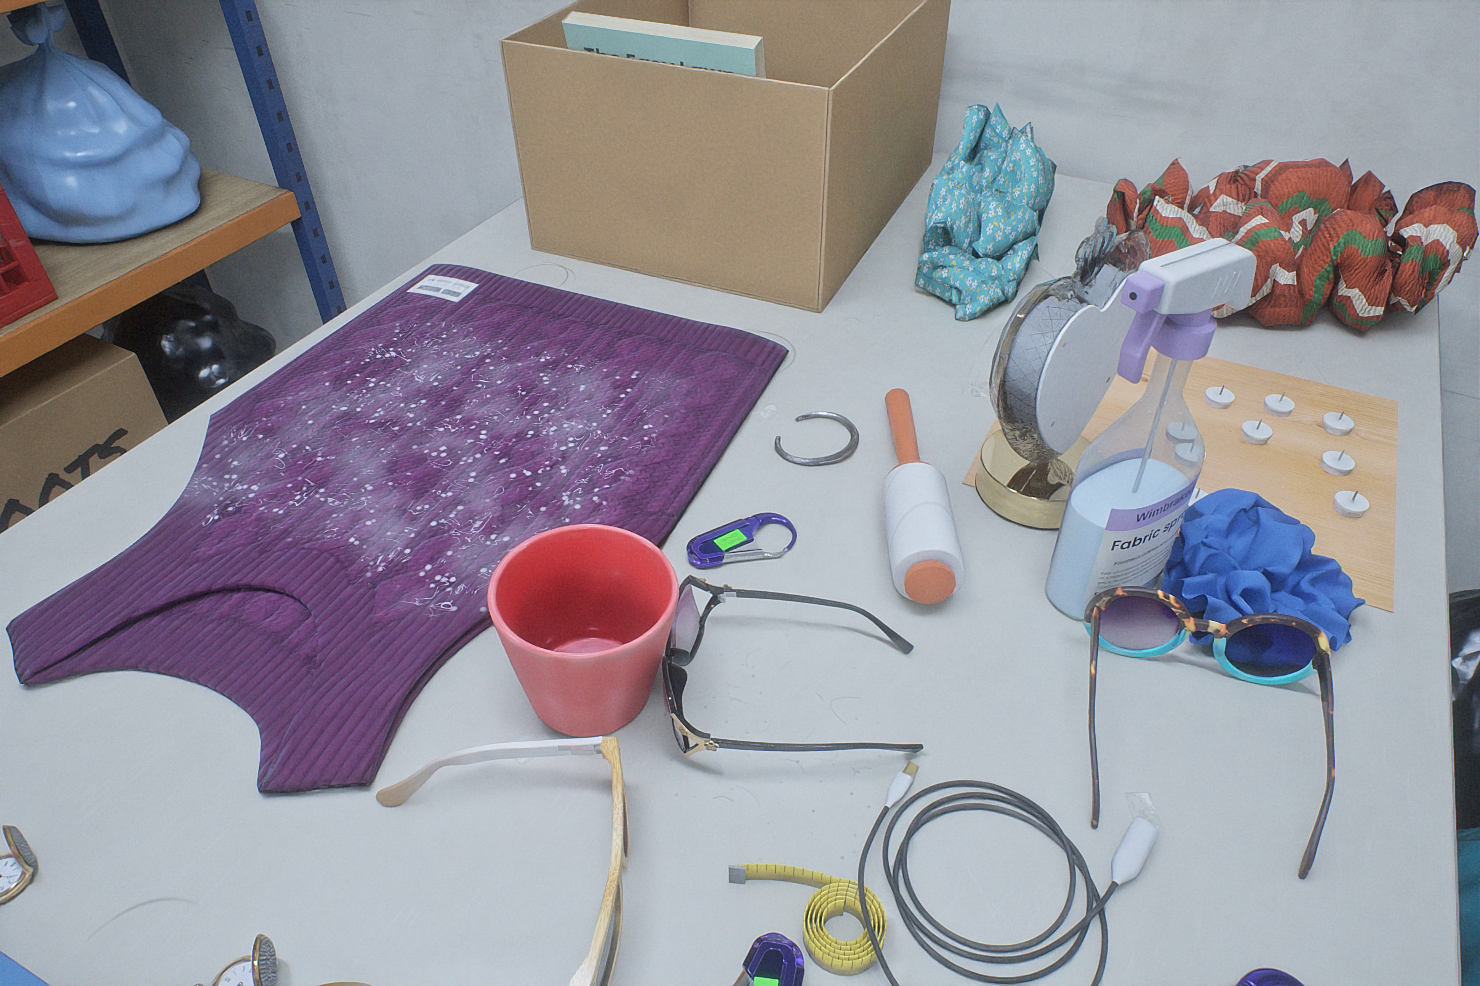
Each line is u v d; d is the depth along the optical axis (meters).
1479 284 1.138
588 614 0.661
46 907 0.542
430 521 0.752
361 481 0.787
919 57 1.091
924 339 0.968
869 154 1.012
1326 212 0.998
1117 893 0.547
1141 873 0.556
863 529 0.766
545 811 0.585
